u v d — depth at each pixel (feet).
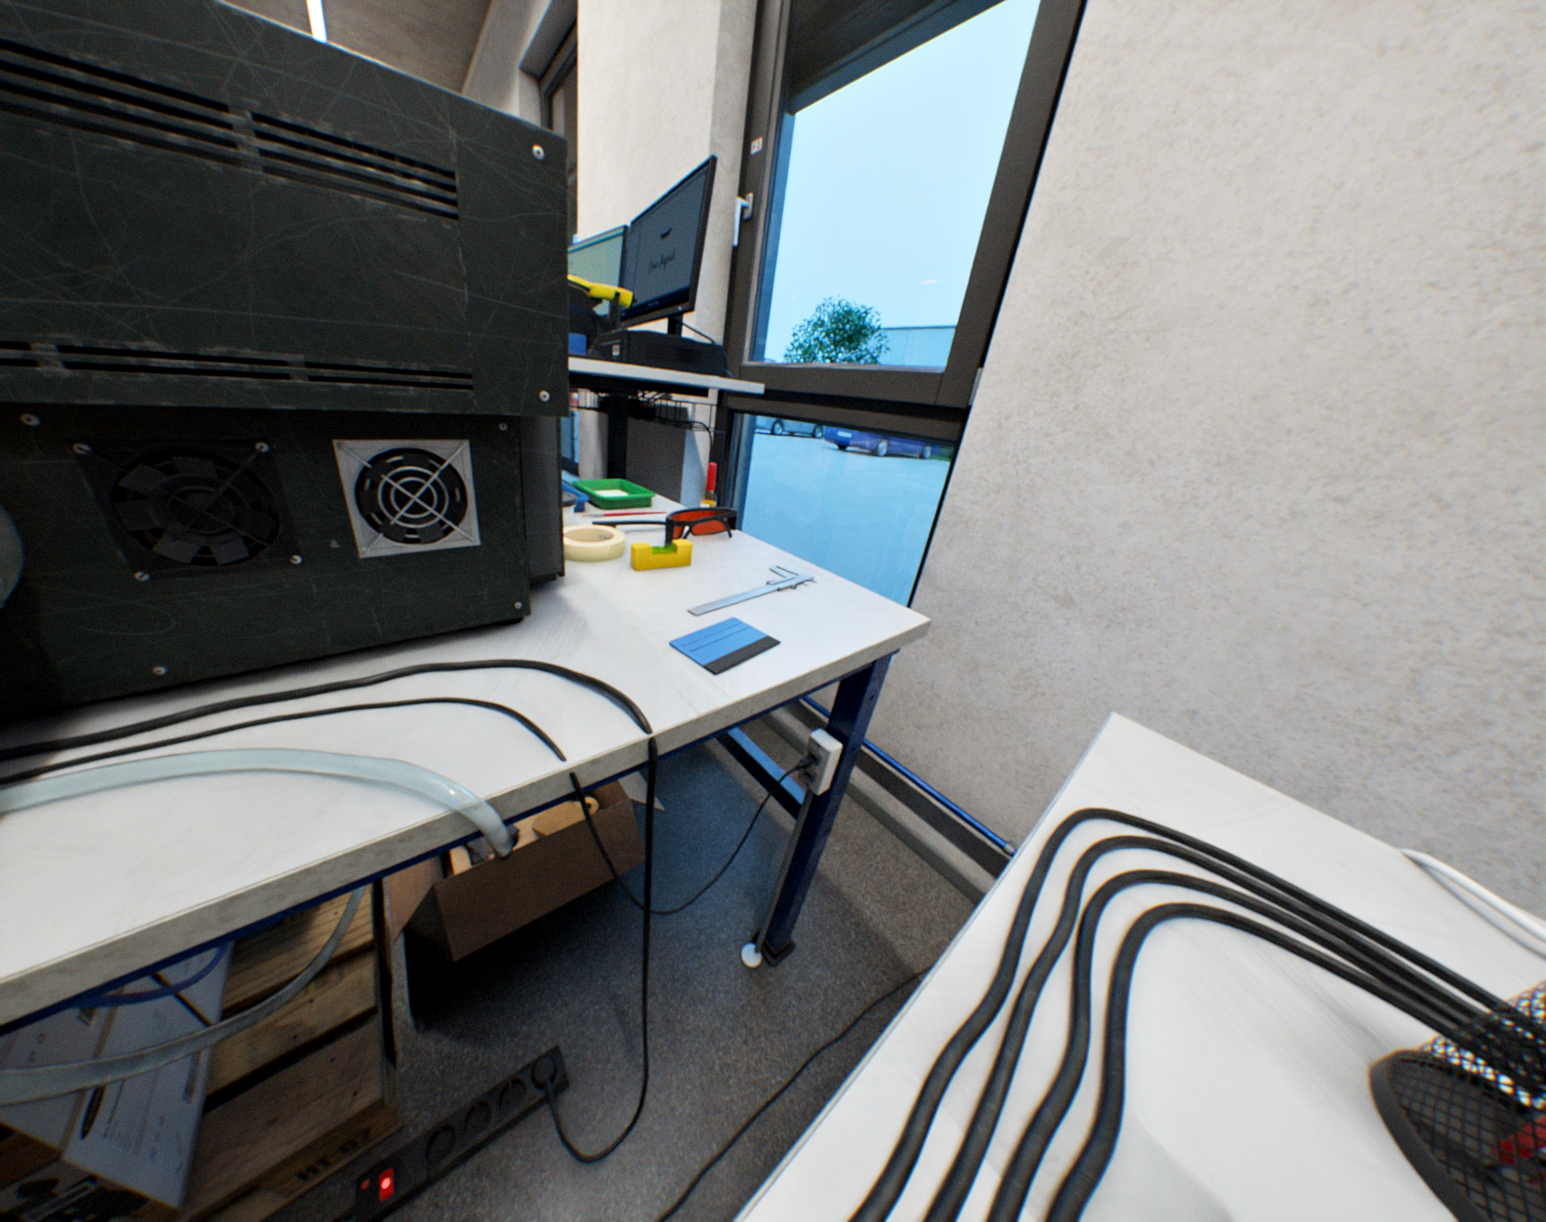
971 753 3.261
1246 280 1.765
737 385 3.965
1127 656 2.384
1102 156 2.048
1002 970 0.620
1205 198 1.806
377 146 0.703
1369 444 1.587
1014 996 0.605
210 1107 1.955
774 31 3.790
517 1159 1.961
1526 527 1.341
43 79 0.536
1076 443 2.405
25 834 0.641
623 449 4.341
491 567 1.281
